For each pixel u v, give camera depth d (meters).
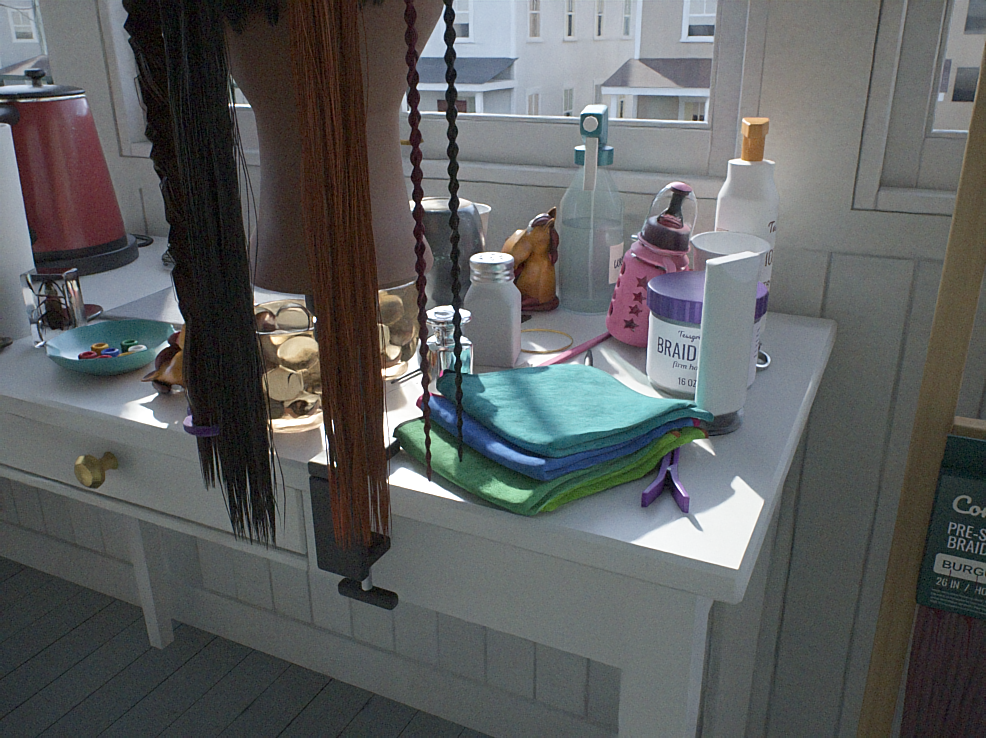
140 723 1.365
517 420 0.584
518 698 1.285
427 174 1.078
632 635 0.558
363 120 0.424
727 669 1.011
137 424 0.667
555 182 1.006
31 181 1.034
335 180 0.430
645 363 0.777
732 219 0.801
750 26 0.860
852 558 0.989
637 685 0.570
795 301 0.922
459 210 0.831
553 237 0.890
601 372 0.676
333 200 0.434
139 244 1.217
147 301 0.952
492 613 0.617
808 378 0.741
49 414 0.710
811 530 1.000
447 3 0.451
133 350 0.776
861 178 0.861
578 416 0.590
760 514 0.534
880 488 0.949
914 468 0.729
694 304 0.666
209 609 1.549
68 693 1.429
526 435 0.559
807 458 0.974
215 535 0.727
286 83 0.456
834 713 1.066
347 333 0.458
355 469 0.489
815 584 1.020
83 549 1.667
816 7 0.826
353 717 1.373
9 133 0.815
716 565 0.483
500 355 0.765
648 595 0.543
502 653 1.281
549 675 1.254
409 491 0.566
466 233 0.833
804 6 0.830
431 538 0.619
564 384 0.643
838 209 0.877
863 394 0.923
